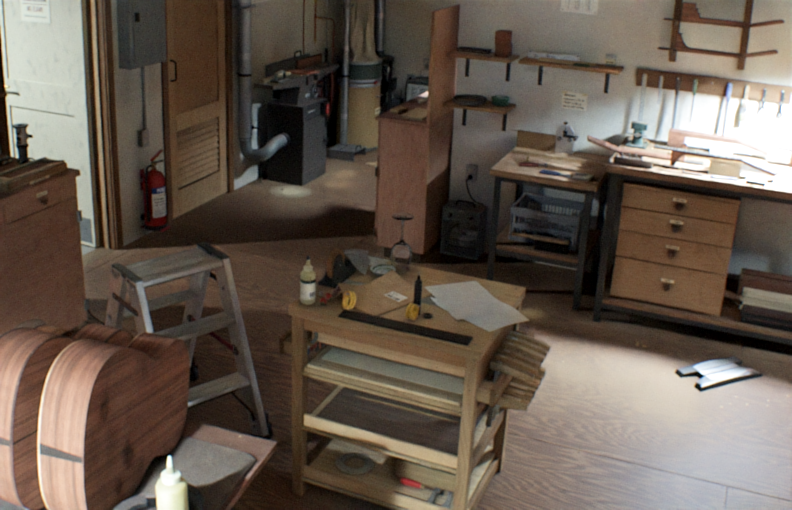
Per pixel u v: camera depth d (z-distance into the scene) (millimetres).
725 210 4353
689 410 3920
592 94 5141
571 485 3395
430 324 2964
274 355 4368
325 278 3234
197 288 3768
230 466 2141
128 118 5530
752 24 4540
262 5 6778
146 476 2088
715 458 3559
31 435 1875
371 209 6484
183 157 6180
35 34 5401
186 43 5991
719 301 4488
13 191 3929
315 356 3282
